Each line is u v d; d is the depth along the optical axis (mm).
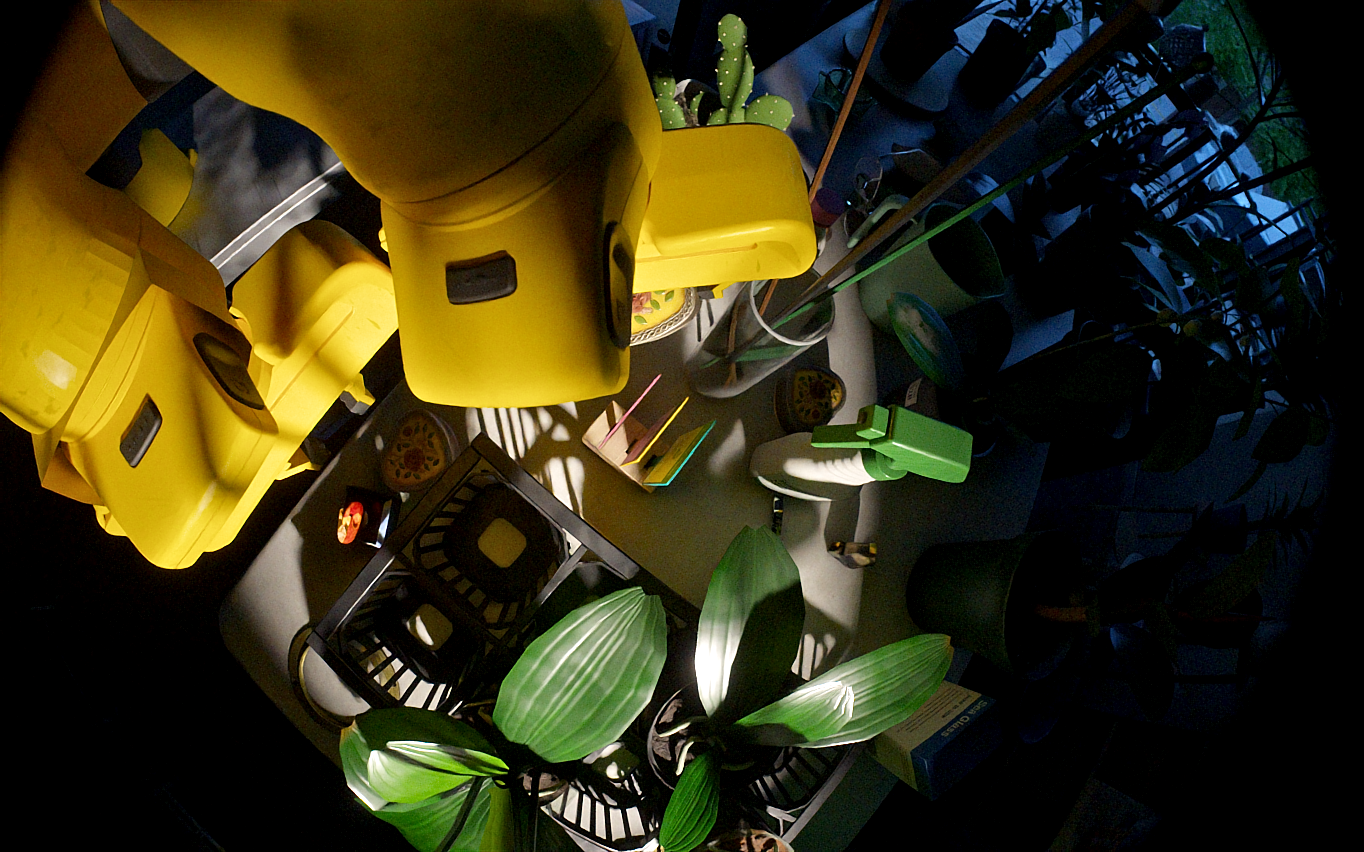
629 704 206
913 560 439
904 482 466
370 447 378
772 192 152
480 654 290
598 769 321
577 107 87
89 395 64
